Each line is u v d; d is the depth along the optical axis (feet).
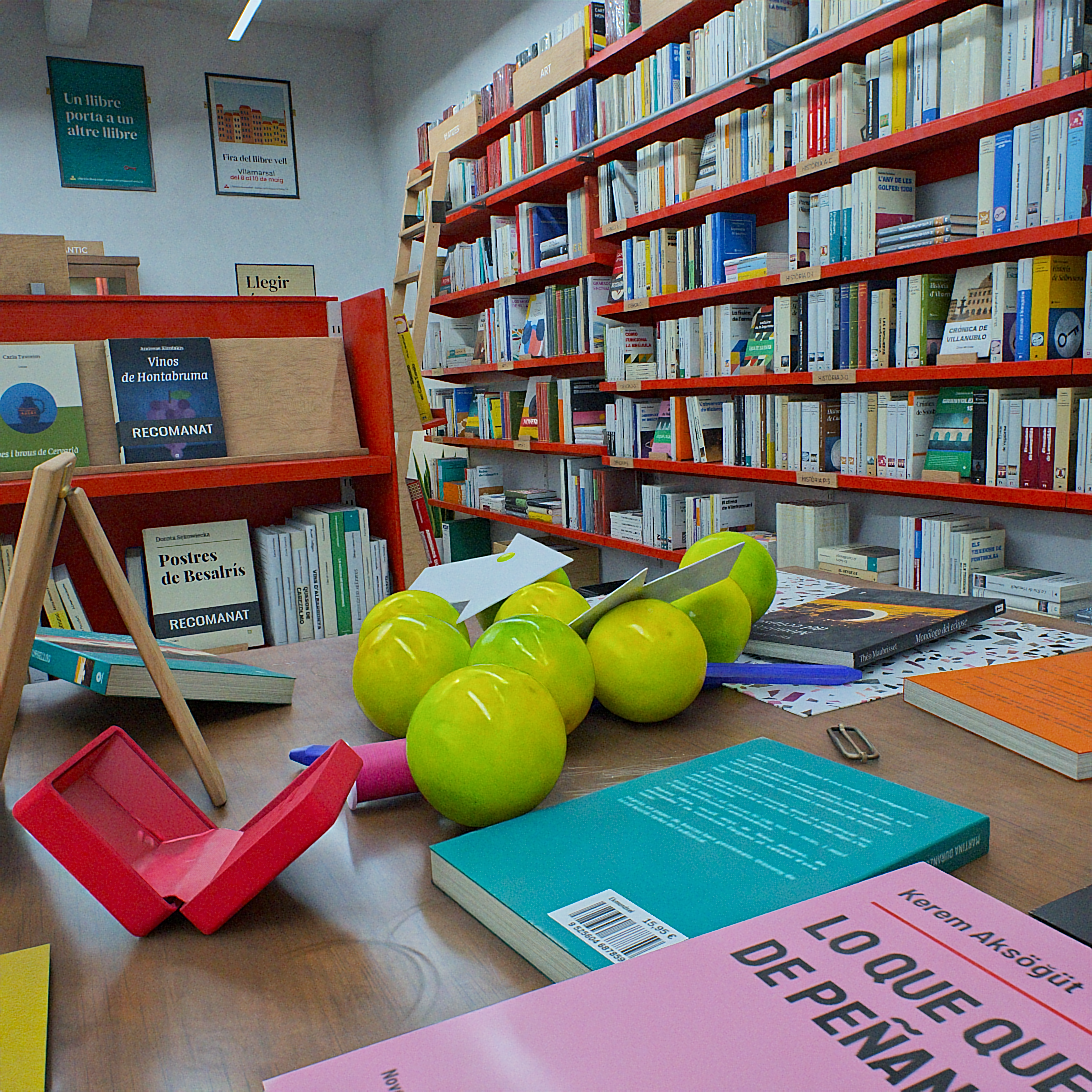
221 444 6.532
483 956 1.184
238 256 21.220
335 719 2.081
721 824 1.385
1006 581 7.976
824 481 9.573
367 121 22.128
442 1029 0.805
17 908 1.347
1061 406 7.375
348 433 7.050
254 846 1.225
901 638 2.285
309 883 1.381
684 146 11.055
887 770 1.687
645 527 12.672
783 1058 0.752
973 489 8.084
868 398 9.075
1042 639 2.441
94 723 2.123
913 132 8.209
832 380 9.327
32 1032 1.041
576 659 1.807
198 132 20.548
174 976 1.171
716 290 10.740
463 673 1.509
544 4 15.086
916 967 0.860
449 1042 0.788
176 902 1.261
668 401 12.287
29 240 6.400
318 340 7.083
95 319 6.635
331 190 21.952
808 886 1.205
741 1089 0.721
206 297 6.902
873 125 8.658
